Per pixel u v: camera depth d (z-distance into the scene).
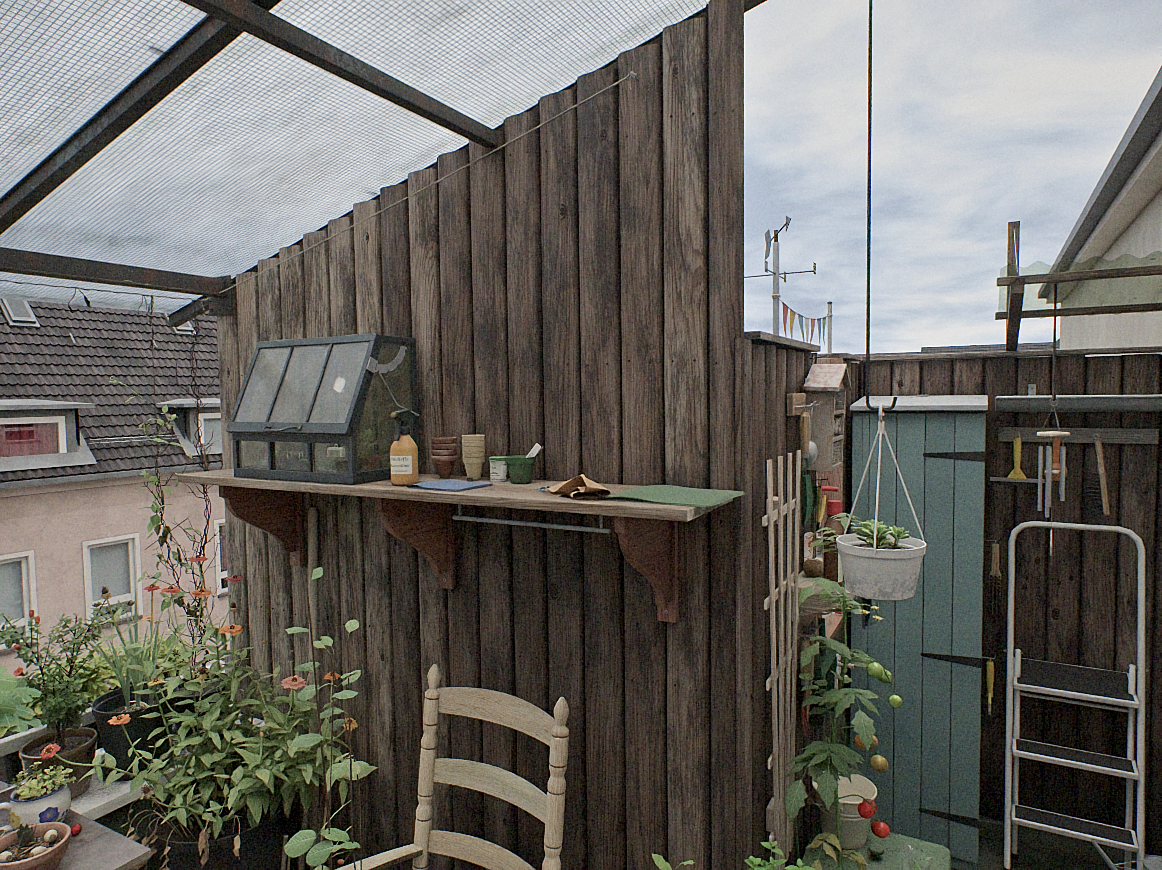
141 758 1.937
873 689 2.817
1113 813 2.769
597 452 1.817
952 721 2.688
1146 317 6.113
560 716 1.711
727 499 1.497
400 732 2.199
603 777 1.860
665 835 1.800
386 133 1.875
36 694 1.923
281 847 2.136
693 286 1.673
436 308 2.050
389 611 2.205
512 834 2.021
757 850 1.803
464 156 1.973
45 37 1.294
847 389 2.277
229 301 2.462
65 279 2.241
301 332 2.319
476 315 1.979
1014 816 2.700
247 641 2.540
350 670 2.287
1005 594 2.898
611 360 1.788
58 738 2.061
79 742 2.085
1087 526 2.681
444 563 2.028
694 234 1.665
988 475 2.905
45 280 2.215
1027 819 2.679
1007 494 2.876
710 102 1.634
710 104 1.634
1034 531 2.837
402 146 1.958
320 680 2.362
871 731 1.598
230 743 2.125
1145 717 2.701
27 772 1.978
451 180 1.991
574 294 1.832
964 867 2.714
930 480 2.679
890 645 2.778
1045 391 2.797
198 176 1.853
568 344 1.843
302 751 2.084
